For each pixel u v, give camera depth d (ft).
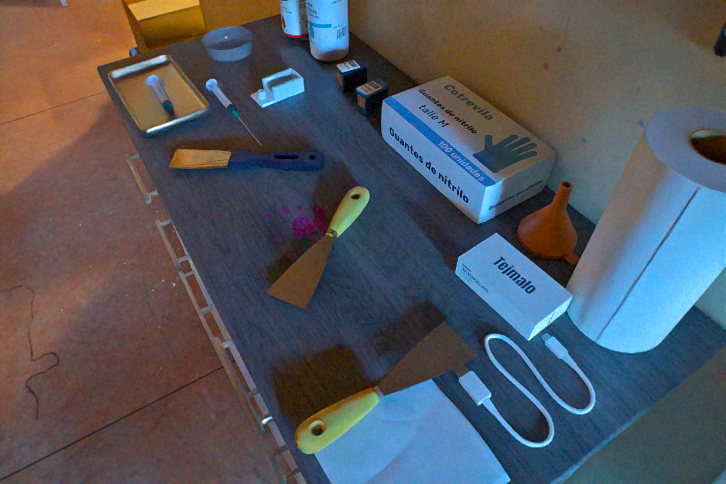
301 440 1.414
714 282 1.687
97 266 5.470
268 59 2.905
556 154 2.086
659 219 1.260
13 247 5.660
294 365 1.638
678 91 1.530
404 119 2.163
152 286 5.288
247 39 3.065
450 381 1.597
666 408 2.123
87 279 5.354
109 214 5.989
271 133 2.444
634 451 2.426
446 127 2.115
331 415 1.462
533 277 1.740
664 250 1.297
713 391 1.872
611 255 1.454
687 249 1.262
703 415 1.960
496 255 1.805
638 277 1.406
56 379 4.596
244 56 2.931
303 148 2.366
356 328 1.727
